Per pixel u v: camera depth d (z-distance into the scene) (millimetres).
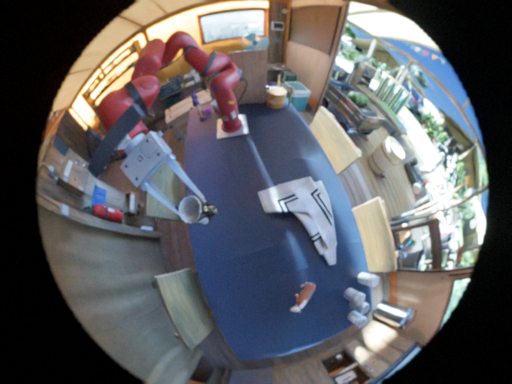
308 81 1601
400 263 796
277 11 679
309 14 518
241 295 385
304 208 484
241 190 537
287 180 553
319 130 696
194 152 611
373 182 1400
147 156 164
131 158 147
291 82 1583
